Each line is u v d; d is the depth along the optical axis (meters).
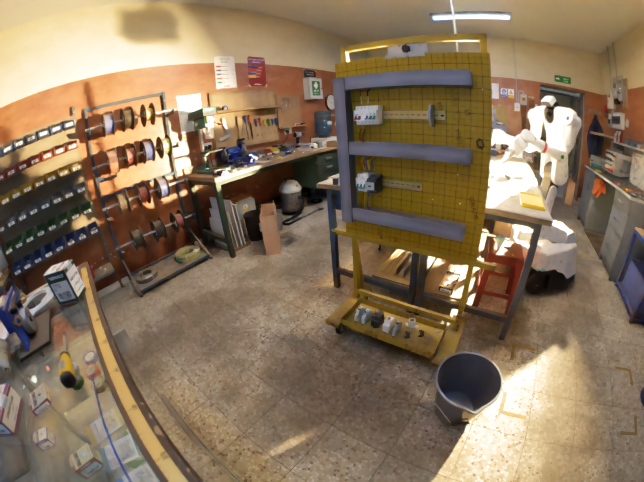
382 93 1.032
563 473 0.486
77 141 1.510
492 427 0.865
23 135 1.028
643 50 0.828
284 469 0.826
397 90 0.989
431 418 0.998
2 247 1.021
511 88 3.571
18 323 0.266
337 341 1.545
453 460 0.773
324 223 3.253
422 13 2.837
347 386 1.240
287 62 3.334
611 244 1.575
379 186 1.190
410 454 0.848
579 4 1.150
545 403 0.868
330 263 2.394
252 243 2.890
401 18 3.131
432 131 0.979
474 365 1.024
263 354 1.472
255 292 2.060
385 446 0.906
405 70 0.929
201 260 2.525
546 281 1.596
